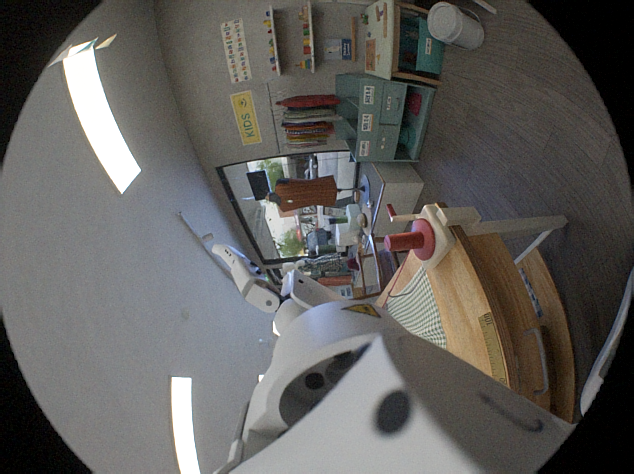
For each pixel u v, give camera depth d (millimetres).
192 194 1779
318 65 1251
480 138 802
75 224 461
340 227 2816
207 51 953
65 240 388
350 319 67
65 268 375
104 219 689
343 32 975
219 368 1758
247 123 1652
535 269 435
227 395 1706
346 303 83
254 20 807
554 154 314
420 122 1320
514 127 511
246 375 2401
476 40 381
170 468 380
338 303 84
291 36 994
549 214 426
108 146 620
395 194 1721
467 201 1075
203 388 1339
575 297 243
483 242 276
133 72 596
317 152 2063
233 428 1497
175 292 1368
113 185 728
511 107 469
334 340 55
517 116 458
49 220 271
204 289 1865
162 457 411
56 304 270
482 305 197
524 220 321
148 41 544
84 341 389
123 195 849
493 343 160
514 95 407
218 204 2421
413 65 1090
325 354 54
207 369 1528
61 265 349
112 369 507
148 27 425
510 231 303
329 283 3543
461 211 267
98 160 563
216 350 1817
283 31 944
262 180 2224
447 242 256
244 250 3327
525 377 115
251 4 656
